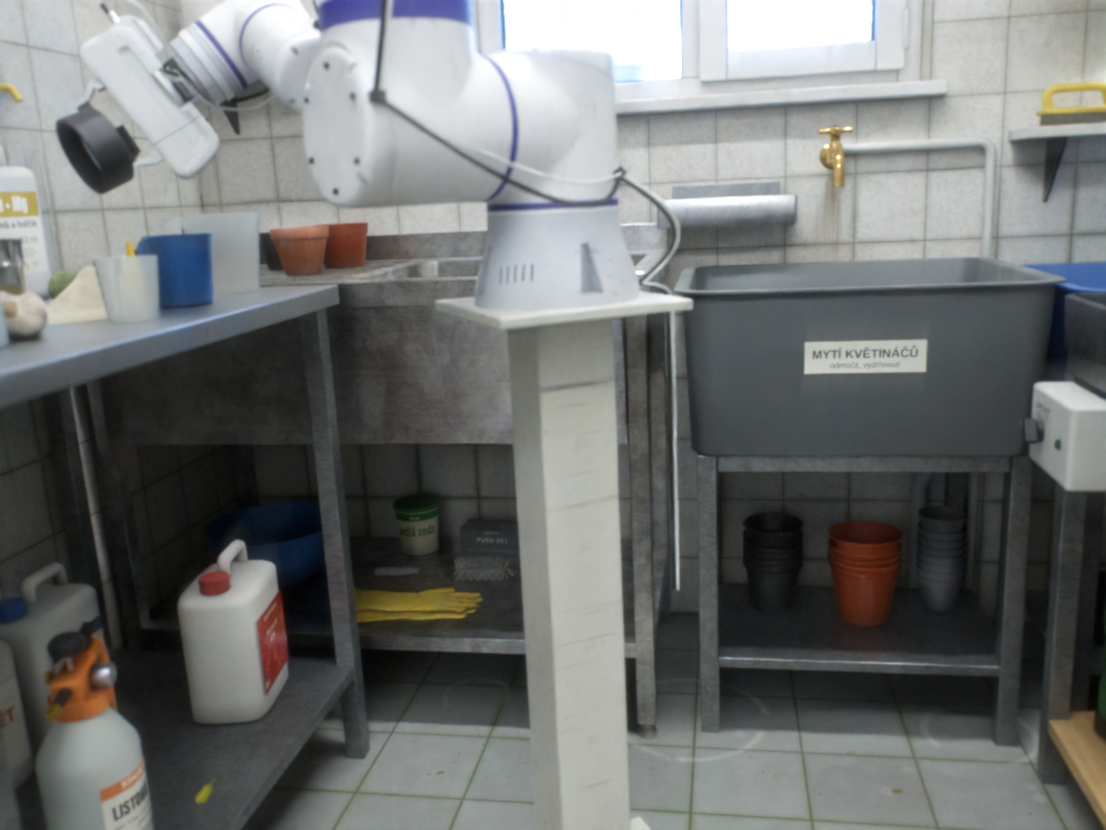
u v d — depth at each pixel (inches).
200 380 72.32
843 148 82.22
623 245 45.08
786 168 84.33
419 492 97.04
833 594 82.80
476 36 88.74
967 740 71.59
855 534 79.53
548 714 49.79
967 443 65.63
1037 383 59.23
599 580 48.22
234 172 92.58
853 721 74.82
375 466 97.18
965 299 63.17
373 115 36.18
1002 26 79.09
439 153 38.30
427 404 69.81
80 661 50.46
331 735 76.42
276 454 98.68
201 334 49.07
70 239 74.86
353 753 72.89
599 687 49.42
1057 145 77.77
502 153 40.11
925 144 81.10
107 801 49.50
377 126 36.32
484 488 95.80
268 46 46.51
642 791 67.40
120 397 73.75
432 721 77.75
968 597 80.94
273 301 57.11
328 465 67.78
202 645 62.48
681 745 72.73
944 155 82.02
